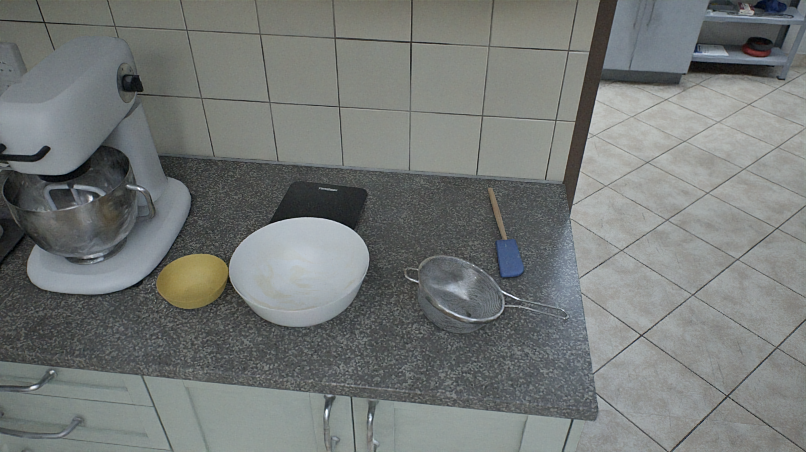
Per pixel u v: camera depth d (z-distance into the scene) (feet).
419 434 3.634
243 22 4.076
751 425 6.380
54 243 3.386
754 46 12.369
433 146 4.499
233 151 4.725
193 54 4.258
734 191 9.559
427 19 3.926
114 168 3.817
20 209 3.248
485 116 4.307
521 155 4.463
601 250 8.468
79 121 3.221
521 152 4.447
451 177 4.600
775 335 7.321
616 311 7.596
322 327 3.458
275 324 3.472
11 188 3.493
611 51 11.889
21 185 3.583
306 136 4.567
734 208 9.226
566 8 3.786
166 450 4.027
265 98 4.411
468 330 3.300
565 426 3.384
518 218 4.228
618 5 11.347
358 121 4.440
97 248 3.503
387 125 4.433
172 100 4.506
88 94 3.291
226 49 4.208
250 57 4.225
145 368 3.263
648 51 11.809
